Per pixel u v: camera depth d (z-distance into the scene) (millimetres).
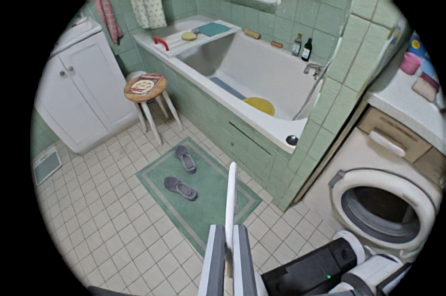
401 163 548
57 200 1137
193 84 1132
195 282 908
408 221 757
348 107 454
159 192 1210
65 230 1017
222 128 1182
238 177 1292
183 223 1093
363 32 332
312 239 1047
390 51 411
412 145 488
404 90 465
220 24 1491
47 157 1326
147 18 1230
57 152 1362
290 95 1398
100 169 1308
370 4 290
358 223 832
